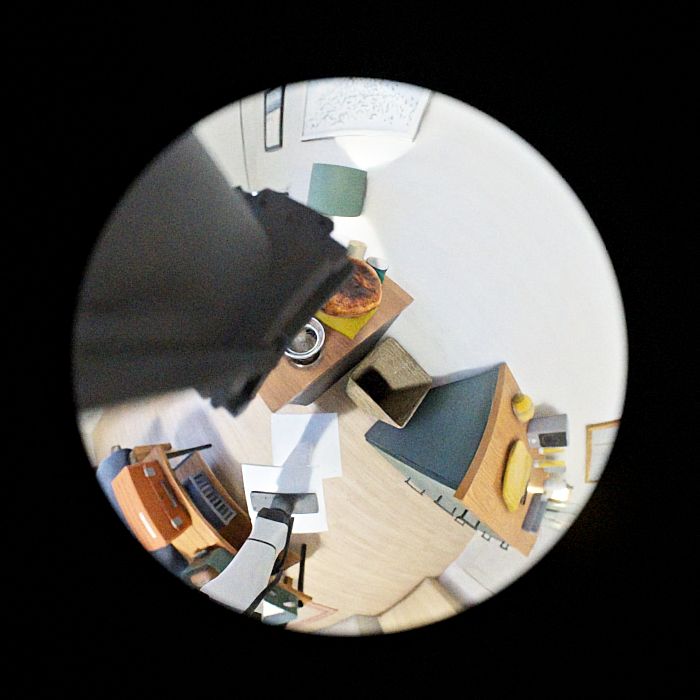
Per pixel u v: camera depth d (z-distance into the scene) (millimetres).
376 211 380
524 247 143
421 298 516
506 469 177
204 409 769
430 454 365
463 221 225
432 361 673
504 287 250
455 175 141
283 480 284
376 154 197
